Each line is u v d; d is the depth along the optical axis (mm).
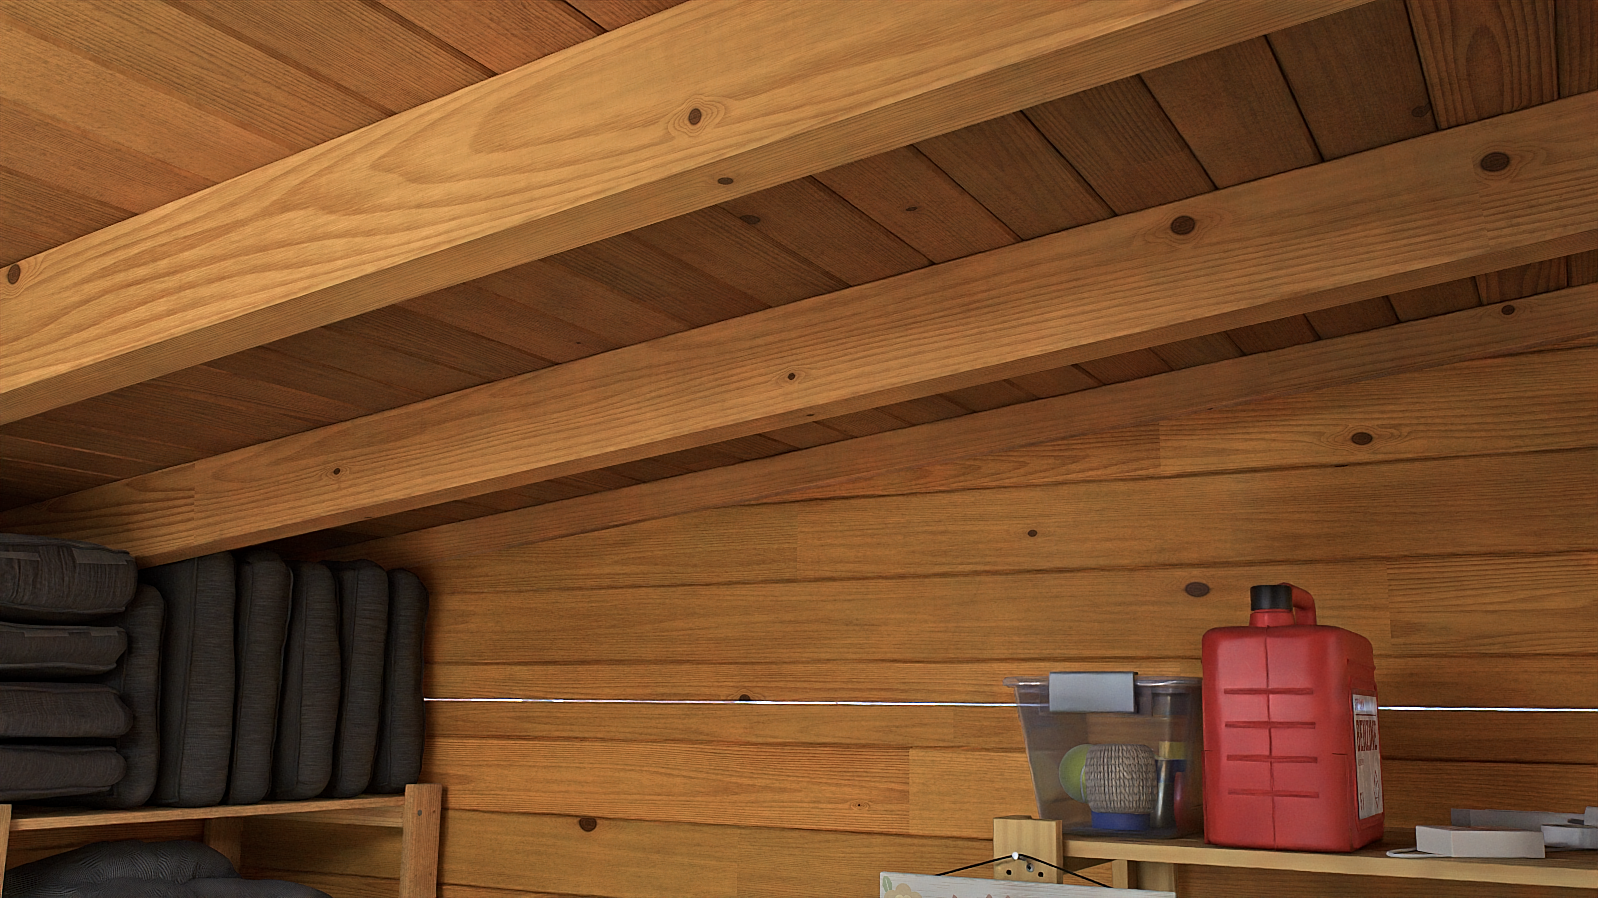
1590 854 1362
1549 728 1669
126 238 1185
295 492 1849
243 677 2101
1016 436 2020
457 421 1733
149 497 1987
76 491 2071
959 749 2017
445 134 1025
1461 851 1309
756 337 1544
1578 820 1519
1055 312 1382
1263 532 1863
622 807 2269
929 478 2107
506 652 2435
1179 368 1922
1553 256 1229
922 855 2014
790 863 2111
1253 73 1109
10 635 1740
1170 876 1808
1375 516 1800
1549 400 1727
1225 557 1881
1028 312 1396
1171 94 1132
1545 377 1734
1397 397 1812
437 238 1011
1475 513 1746
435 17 936
